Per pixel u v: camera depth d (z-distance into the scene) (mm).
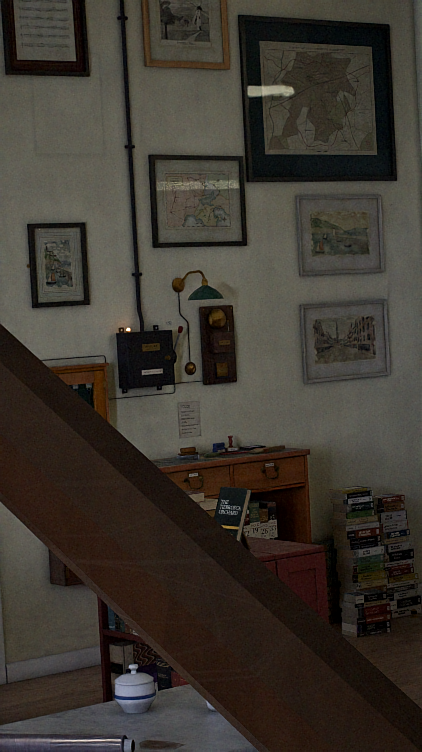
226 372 8702
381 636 8582
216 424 8710
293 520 8665
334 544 8974
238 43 8783
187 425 8601
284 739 233
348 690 232
